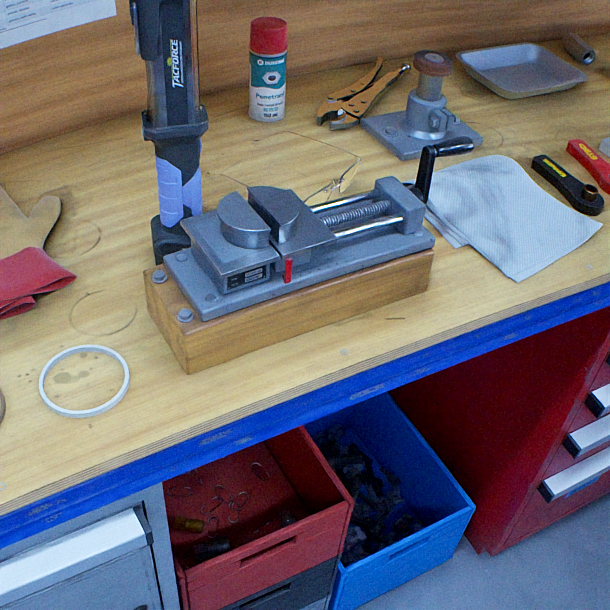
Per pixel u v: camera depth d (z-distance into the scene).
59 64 0.906
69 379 0.767
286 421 0.816
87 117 0.996
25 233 0.843
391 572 1.530
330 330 0.795
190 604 1.194
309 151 0.966
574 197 0.905
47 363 0.771
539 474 1.349
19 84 0.904
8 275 0.812
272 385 0.758
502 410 1.367
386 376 0.828
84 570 0.826
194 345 0.733
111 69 0.946
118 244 0.870
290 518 1.309
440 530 1.477
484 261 0.853
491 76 1.100
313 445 1.222
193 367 0.758
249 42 0.996
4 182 0.946
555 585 1.625
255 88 0.964
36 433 0.734
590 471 1.397
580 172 0.962
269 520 1.316
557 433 1.240
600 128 1.032
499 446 1.423
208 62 1.000
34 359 0.782
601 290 0.892
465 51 1.090
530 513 1.506
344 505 1.166
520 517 1.494
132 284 0.835
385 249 0.754
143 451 0.731
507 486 1.449
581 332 1.083
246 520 1.336
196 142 0.718
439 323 0.801
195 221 0.721
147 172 0.944
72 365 0.776
